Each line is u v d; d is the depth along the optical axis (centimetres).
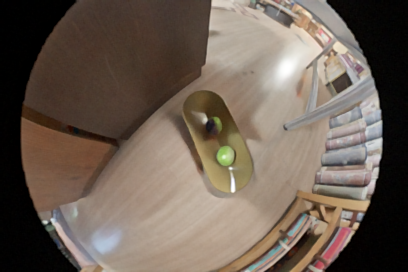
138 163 50.0
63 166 17.4
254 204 47.6
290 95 62.9
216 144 51.4
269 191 49.2
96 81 17.9
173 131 54.0
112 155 48.7
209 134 51.5
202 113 54.0
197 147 46.1
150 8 12.2
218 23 80.2
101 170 46.3
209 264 37.2
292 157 53.4
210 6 20.3
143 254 36.3
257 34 80.1
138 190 47.1
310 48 103.5
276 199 48.1
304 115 39.5
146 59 26.8
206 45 40.3
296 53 81.5
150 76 34.3
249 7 119.5
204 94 52.2
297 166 52.3
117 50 16.7
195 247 41.0
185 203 47.1
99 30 8.2
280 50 76.7
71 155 21.0
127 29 13.8
